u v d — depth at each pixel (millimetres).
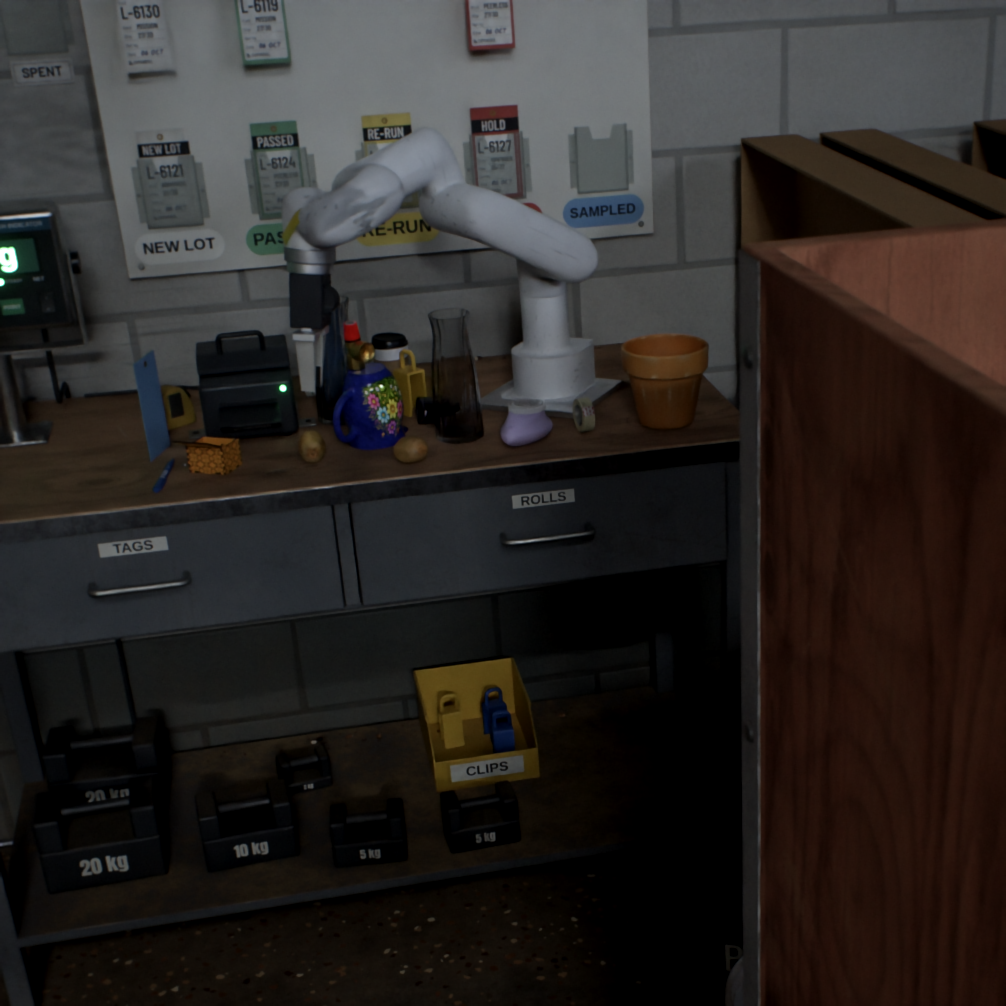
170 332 2956
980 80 3096
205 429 2660
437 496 2540
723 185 3071
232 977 2906
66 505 2447
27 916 2784
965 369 795
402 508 2535
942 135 3127
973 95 3106
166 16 2676
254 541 2503
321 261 2438
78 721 3244
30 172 2785
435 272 3018
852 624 966
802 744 1093
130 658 3211
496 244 2520
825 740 1046
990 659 790
